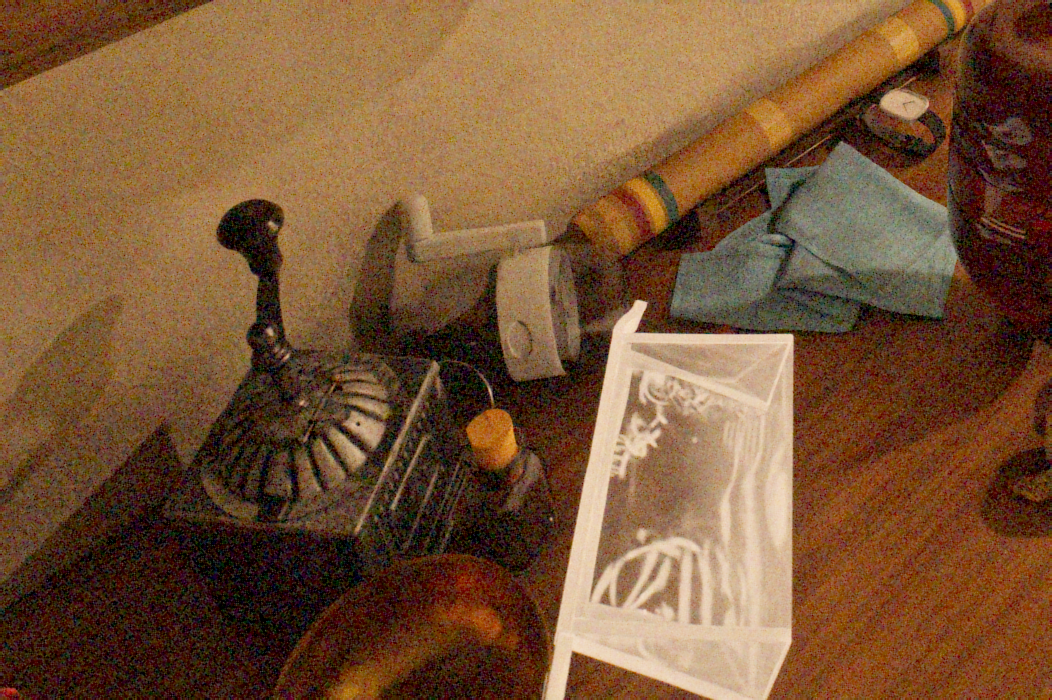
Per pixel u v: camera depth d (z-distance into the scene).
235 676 0.708
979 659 0.692
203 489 0.686
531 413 0.852
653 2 0.956
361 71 0.790
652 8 0.958
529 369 0.835
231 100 0.732
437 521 0.768
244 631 0.731
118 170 0.699
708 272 0.951
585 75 0.935
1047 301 0.799
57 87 0.657
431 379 0.746
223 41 0.714
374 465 0.691
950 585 0.730
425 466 0.746
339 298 0.850
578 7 0.902
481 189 0.905
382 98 0.810
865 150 1.066
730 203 1.008
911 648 0.699
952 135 0.790
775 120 1.010
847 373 0.865
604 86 0.954
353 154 0.811
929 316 0.899
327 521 0.664
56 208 0.682
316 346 0.852
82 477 0.761
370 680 0.675
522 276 0.838
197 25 0.699
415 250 0.845
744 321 0.899
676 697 0.684
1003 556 0.743
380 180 0.835
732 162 0.981
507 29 0.862
